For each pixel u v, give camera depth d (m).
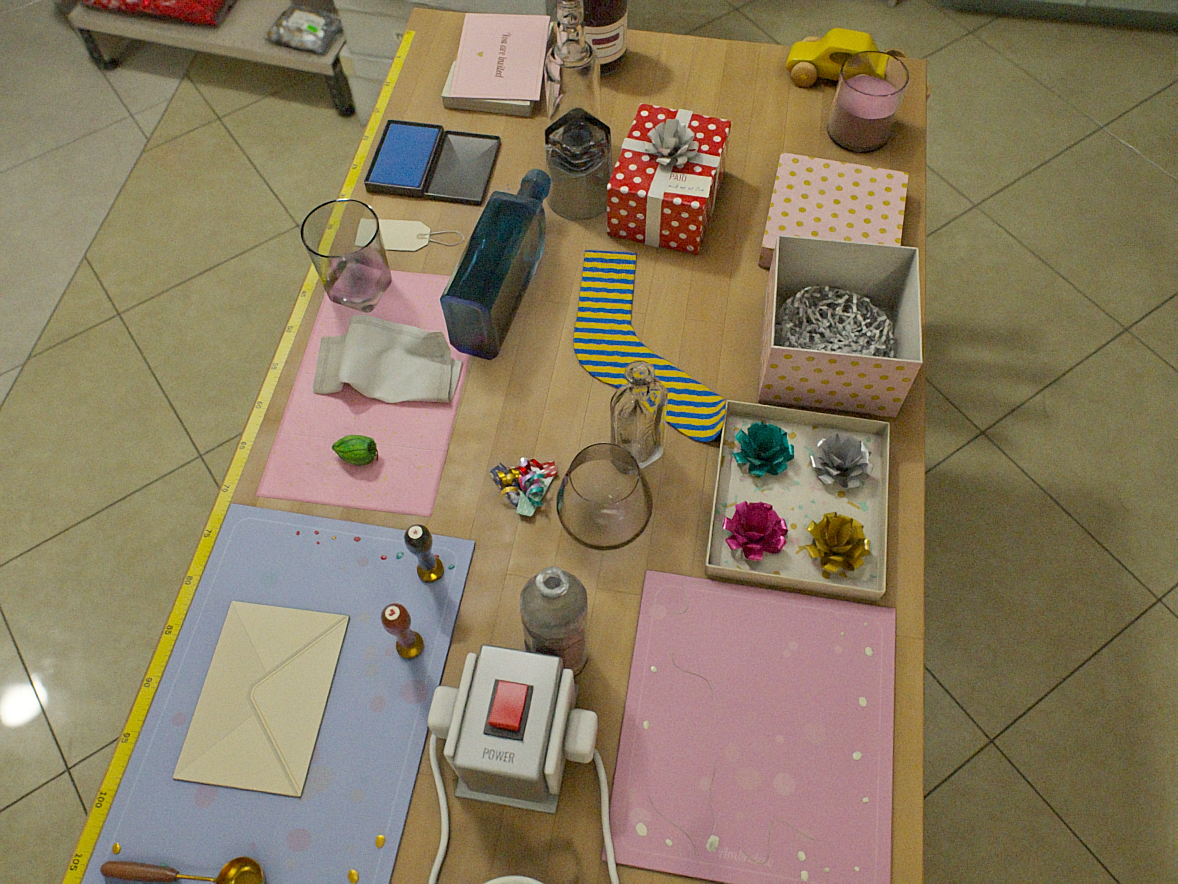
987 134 2.486
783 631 0.910
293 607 0.927
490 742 0.768
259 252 2.322
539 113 1.261
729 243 1.148
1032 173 2.417
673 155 1.102
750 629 0.911
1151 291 2.231
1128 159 2.437
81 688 1.806
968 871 1.634
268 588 0.937
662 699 0.880
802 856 0.813
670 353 1.072
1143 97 2.546
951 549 1.922
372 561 0.950
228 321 2.222
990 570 1.899
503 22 1.316
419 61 1.313
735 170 1.207
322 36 2.395
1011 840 1.657
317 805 0.838
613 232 1.147
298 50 2.408
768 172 1.204
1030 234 2.320
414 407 1.041
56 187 2.435
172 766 0.856
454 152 1.224
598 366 1.061
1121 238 2.310
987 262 2.279
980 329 2.185
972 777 1.708
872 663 0.894
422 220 1.172
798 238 1.020
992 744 1.736
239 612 0.922
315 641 0.907
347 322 1.098
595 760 0.841
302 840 0.824
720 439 1.017
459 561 0.949
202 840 0.825
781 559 0.947
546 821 0.833
